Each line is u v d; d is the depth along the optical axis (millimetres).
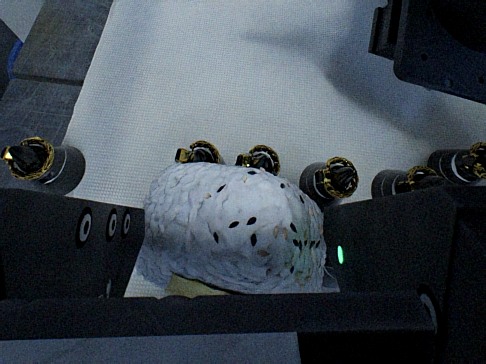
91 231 85
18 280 56
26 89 301
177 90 312
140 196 266
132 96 304
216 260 110
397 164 297
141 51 326
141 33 335
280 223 108
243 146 293
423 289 64
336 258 119
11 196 54
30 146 222
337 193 231
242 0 367
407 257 70
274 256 108
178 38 337
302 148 296
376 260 86
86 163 274
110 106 299
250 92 318
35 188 253
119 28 336
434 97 332
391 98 328
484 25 140
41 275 63
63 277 71
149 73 317
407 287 70
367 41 357
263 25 354
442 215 59
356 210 101
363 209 95
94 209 86
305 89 323
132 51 326
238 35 344
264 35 348
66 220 72
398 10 176
